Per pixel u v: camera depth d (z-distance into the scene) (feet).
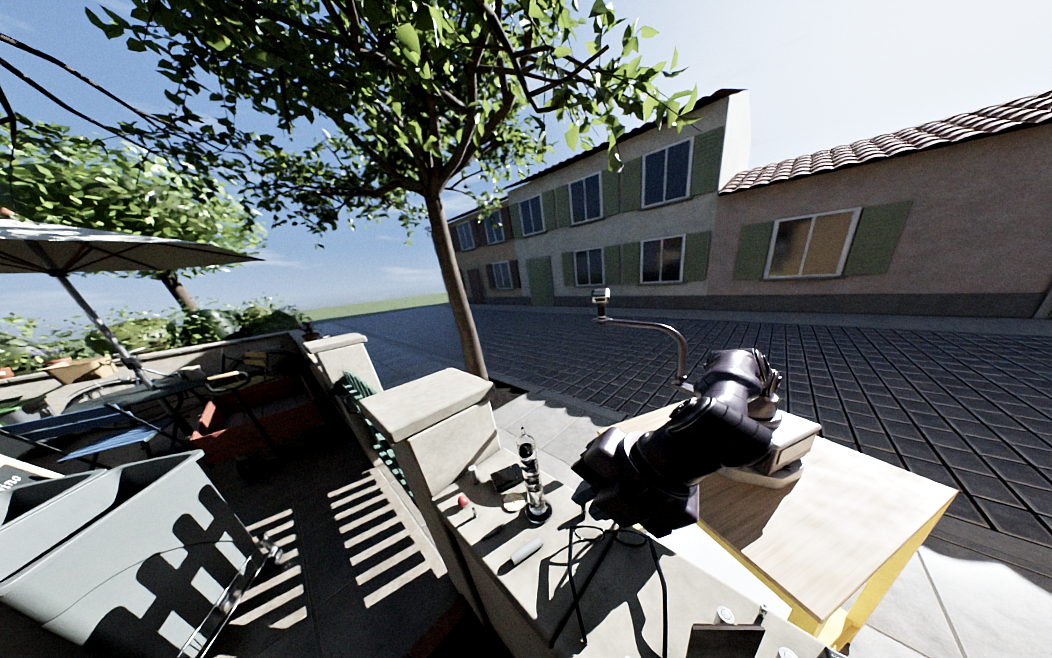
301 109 3.449
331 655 2.886
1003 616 2.709
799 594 1.335
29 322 10.049
